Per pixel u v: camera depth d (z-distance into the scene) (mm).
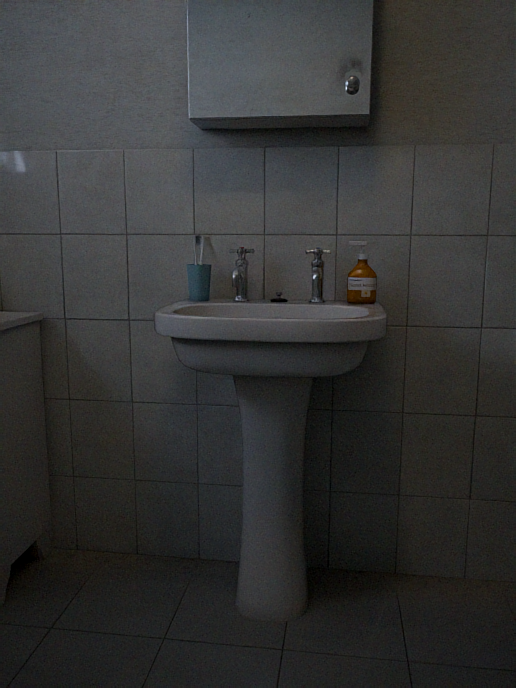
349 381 1756
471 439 1738
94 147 1743
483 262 1651
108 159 1738
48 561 1901
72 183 1764
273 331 1311
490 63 1569
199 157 1703
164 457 1874
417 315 1698
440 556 1811
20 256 1824
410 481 1783
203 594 1729
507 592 1744
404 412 1751
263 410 1529
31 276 1830
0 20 1717
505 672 1422
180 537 1914
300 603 1633
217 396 1817
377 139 1637
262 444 1558
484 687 1375
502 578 1797
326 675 1411
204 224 1734
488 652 1491
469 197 1627
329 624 1597
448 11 1561
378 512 1813
